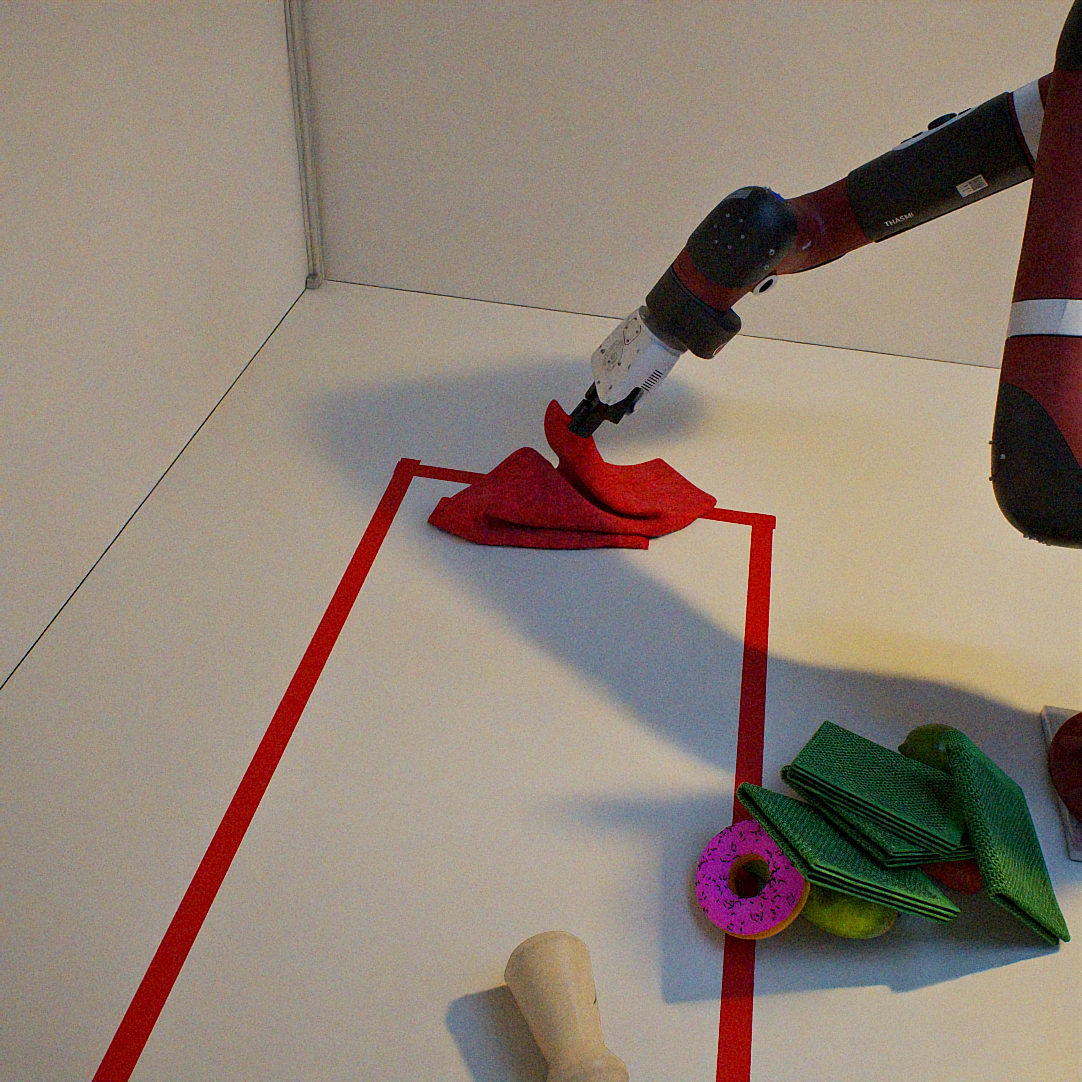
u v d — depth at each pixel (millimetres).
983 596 1387
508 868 1060
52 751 1141
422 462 1548
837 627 1332
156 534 1406
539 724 1197
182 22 1366
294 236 1828
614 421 1343
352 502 1473
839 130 1631
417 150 1769
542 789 1131
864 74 1579
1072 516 978
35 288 1153
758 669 1273
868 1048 943
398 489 1499
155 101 1332
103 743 1152
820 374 1775
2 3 1038
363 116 1751
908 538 1467
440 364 1747
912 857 993
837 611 1354
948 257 1716
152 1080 897
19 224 1111
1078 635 1341
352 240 1887
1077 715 1209
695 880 1059
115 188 1274
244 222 1629
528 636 1297
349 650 1268
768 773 1160
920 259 1726
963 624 1346
